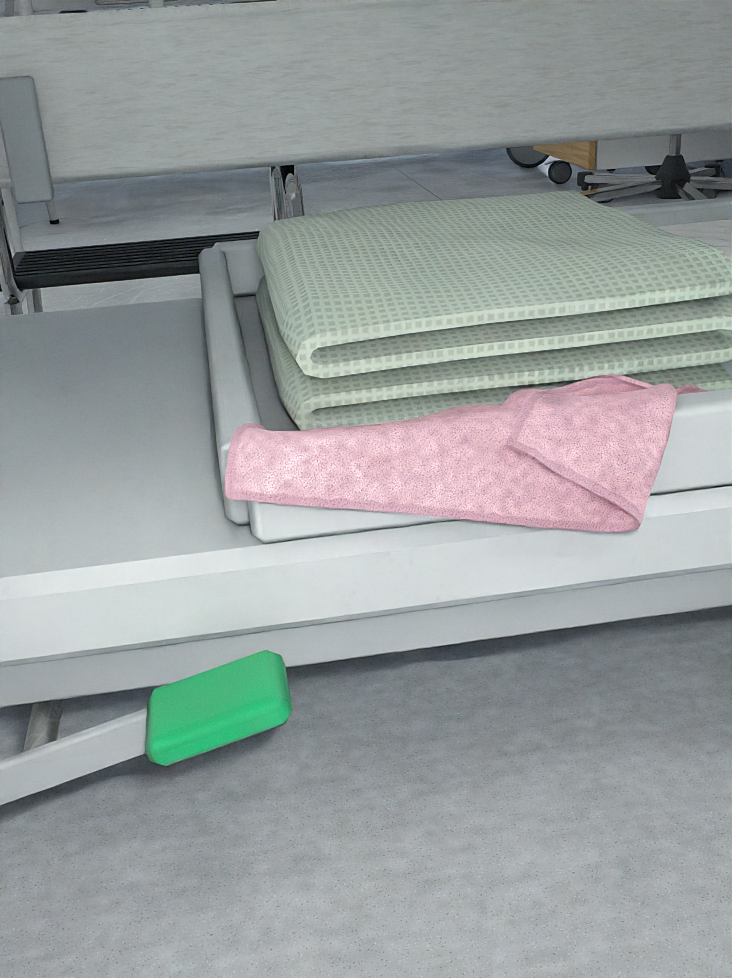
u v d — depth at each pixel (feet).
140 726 1.704
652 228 2.461
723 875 2.099
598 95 3.513
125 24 3.194
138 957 1.995
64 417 2.336
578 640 2.889
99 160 3.338
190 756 1.594
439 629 1.897
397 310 2.046
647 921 2.006
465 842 2.220
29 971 1.980
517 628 1.924
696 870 2.115
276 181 4.456
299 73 3.332
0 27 3.152
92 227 9.104
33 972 1.977
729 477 1.801
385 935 2.010
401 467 1.668
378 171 11.208
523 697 2.668
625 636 2.894
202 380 2.519
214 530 1.783
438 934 2.006
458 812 2.304
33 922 2.087
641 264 2.146
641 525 1.800
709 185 7.638
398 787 2.388
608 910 2.035
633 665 2.768
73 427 2.275
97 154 3.330
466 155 11.972
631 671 2.744
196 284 6.961
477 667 2.799
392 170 11.218
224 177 11.438
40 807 2.393
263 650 1.696
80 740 1.700
